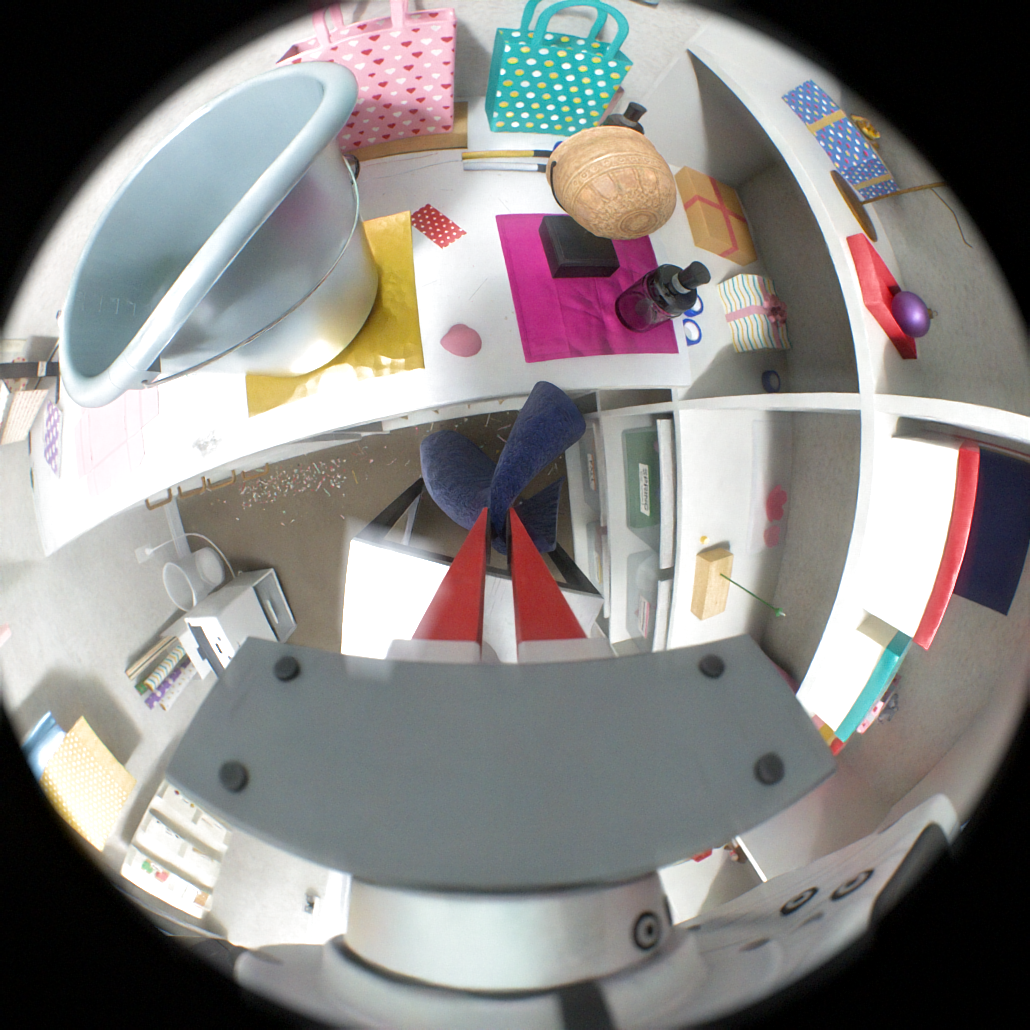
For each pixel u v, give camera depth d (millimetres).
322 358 270
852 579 198
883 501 180
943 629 148
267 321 143
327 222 117
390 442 1170
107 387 52
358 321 268
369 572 451
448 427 1191
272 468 1105
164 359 89
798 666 547
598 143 114
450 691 51
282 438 314
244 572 1157
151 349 61
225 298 92
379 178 229
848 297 127
